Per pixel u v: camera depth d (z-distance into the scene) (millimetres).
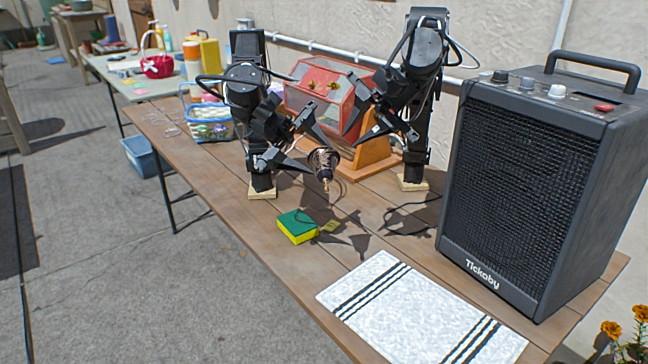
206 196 1160
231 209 1098
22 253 2058
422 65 583
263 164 704
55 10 4938
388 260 902
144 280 1881
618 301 1028
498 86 681
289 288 836
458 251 858
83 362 1488
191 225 2272
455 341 707
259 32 939
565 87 676
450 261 902
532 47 1005
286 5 1820
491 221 780
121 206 2454
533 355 683
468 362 669
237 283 1860
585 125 556
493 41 1085
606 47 873
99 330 1621
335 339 731
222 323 1656
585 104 597
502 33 1057
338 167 1273
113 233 2206
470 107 750
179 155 1404
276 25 1942
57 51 6887
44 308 1724
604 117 548
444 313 764
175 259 2012
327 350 1539
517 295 748
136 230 2232
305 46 1803
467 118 741
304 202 1126
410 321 749
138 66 2585
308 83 1241
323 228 1010
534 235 700
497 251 780
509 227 741
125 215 2366
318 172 680
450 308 775
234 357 1511
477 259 819
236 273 1920
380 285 833
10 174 2849
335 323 752
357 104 673
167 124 1671
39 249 2086
